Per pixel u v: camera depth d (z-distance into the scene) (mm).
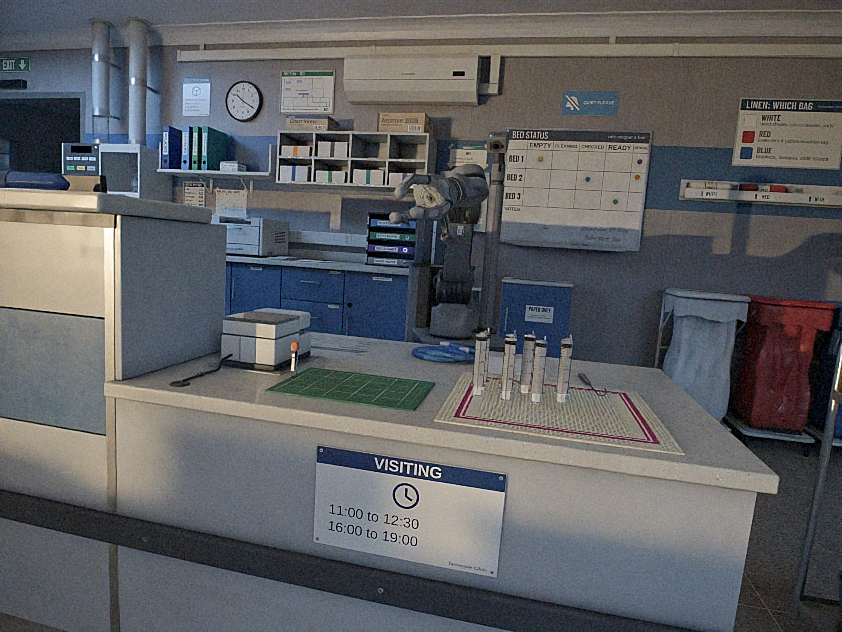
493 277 1942
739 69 3268
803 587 1376
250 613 1031
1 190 964
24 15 3923
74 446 1080
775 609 1618
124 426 1046
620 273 3562
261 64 3953
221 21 3848
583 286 3624
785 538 2062
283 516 989
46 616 1153
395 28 3674
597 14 3316
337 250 3986
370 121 3820
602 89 3457
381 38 3723
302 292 3522
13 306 1075
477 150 3675
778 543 2021
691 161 3389
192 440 1014
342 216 3947
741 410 3238
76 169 3974
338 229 3965
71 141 7630
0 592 1176
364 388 1095
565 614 868
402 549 938
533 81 3545
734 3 3059
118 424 1049
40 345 1070
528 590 899
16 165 6881
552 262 3652
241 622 1038
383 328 3426
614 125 3466
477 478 893
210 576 1041
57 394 1075
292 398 1002
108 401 1046
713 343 3087
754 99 3263
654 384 1321
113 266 1008
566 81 3500
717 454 851
